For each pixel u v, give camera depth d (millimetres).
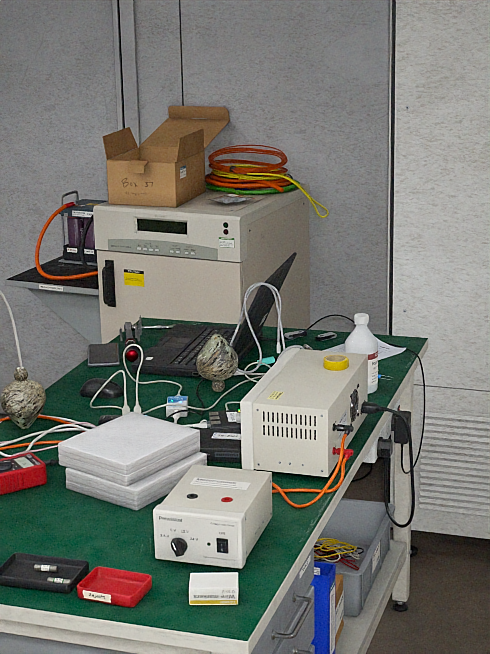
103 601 1988
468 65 3254
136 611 1966
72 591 2030
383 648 3254
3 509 2329
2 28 4474
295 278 4195
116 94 4408
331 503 2336
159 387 2944
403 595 3412
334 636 2617
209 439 2554
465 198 3354
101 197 4537
